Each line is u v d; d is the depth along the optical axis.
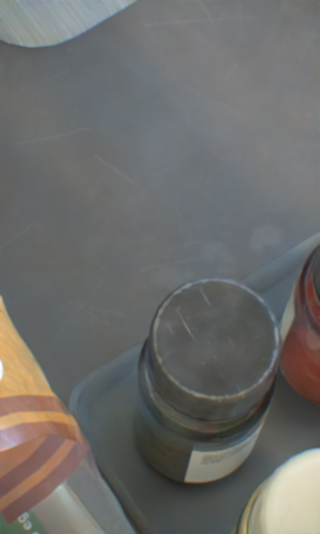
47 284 0.473
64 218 0.483
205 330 0.367
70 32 0.512
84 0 0.517
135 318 0.469
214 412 0.366
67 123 0.498
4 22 0.512
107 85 0.505
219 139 0.498
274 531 0.346
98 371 0.461
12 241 0.479
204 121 0.501
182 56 0.511
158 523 0.442
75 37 0.513
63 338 0.465
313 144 0.499
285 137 0.500
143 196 0.488
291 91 0.507
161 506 0.444
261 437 0.455
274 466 0.451
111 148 0.495
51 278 0.474
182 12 0.519
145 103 0.503
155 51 0.512
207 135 0.499
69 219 0.483
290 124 0.502
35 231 0.481
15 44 0.510
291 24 0.519
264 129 0.501
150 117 0.501
